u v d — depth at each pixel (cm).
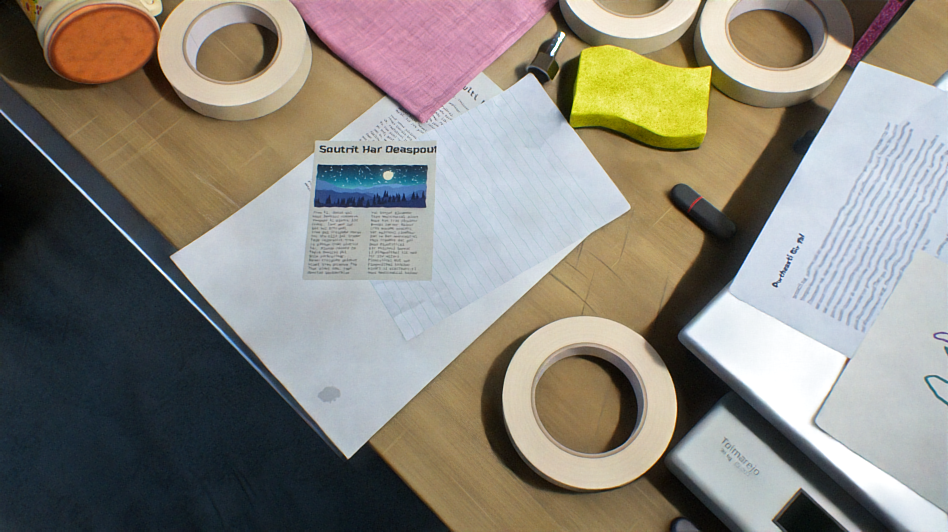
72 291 160.7
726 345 55.3
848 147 60.6
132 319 158.5
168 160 68.7
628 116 66.3
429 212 66.3
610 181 66.7
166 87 71.3
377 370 61.8
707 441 55.8
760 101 68.7
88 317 158.8
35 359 156.0
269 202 67.0
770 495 54.5
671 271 64.5
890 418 53.4
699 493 55.9
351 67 71.8
